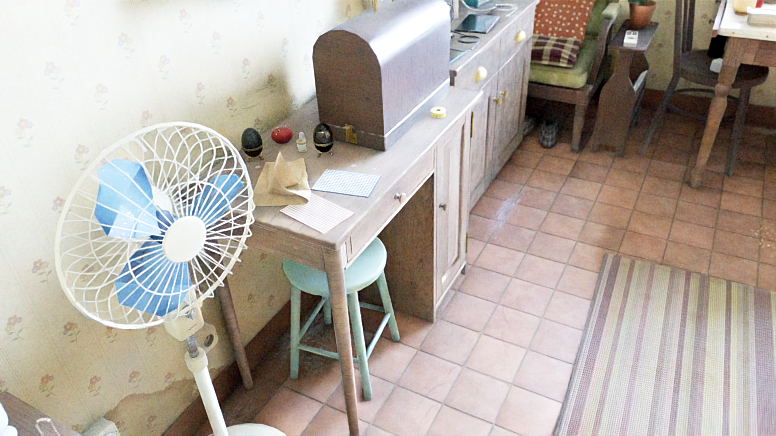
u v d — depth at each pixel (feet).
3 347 3.915
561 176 9.529
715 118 8.405
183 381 5.608
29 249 3.908
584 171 9.623
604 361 6.414
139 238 3.779
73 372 4.462
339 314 4.807
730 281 7.349
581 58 9.804
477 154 7.914
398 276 6.864
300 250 4.643
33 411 3.721
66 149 3.966
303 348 6.144
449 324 6.985
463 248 7.322
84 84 3.966
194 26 4.675
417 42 5.315
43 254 4.006
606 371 6.304
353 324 5.708
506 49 7.897
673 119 10.968
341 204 4.639
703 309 6.983
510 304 7.214
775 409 5.840
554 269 7.702
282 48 5.695
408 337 6.846
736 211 8.565
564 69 9.495
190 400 5.770
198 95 4.890
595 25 10.385
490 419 5.909
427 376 6.377
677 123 10.833
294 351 6.200
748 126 10.627
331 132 5.162
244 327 6.266
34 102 3.697
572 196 9.066
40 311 4.091
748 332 6.664
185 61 4.681
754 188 9.023
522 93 9.160
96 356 4.618
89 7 3.864
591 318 6.938
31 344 4.092
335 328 4.926
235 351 5.981
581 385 6.172
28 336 4.057
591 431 5.727
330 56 5.019
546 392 6.145
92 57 3.969
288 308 6.898
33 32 3.587
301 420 5.991
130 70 4.255
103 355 4.677
